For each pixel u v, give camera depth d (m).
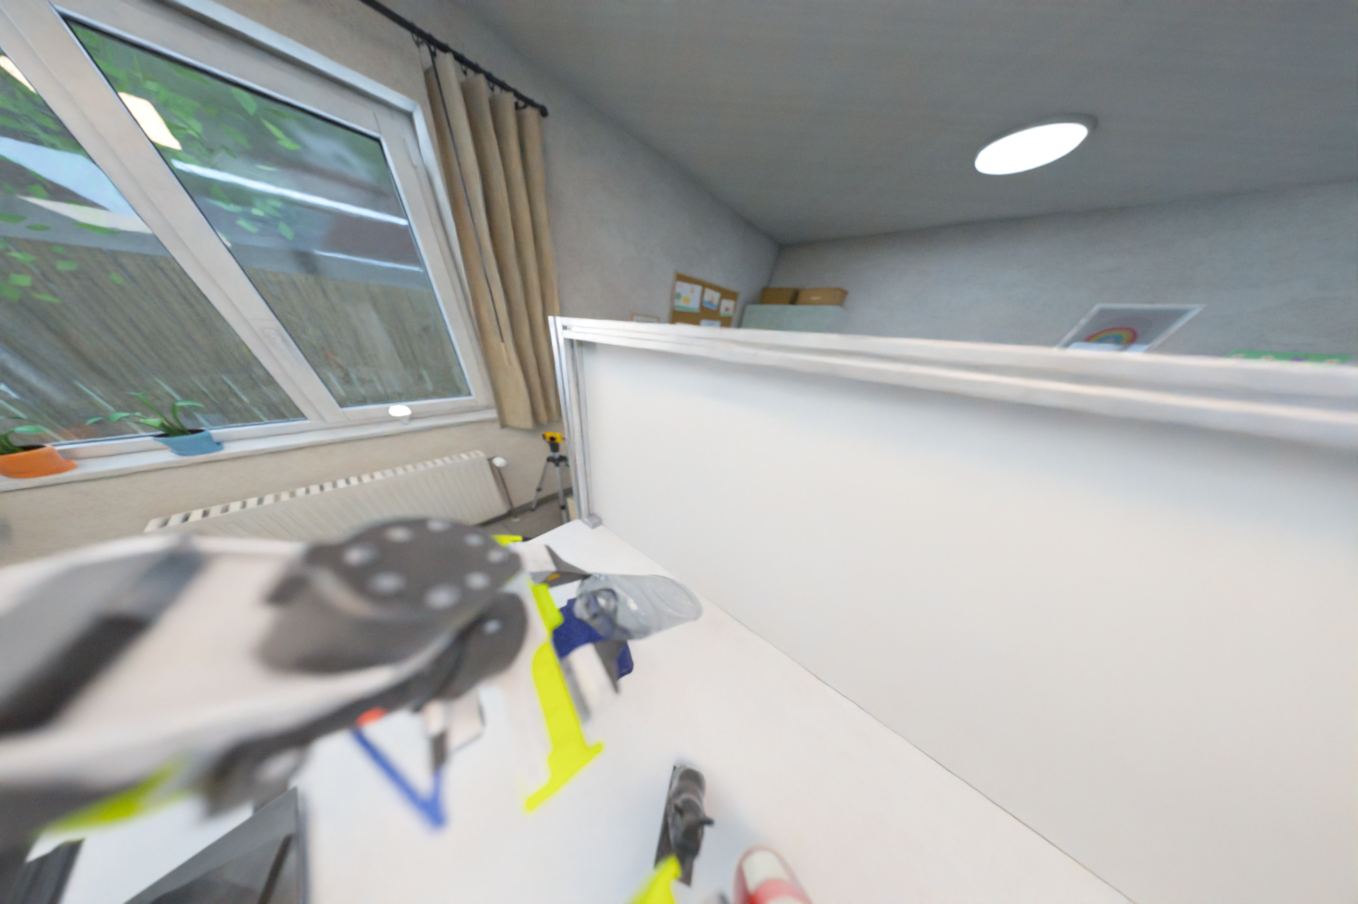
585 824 0.326
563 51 0.883
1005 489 0.231
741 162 1.363
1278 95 0.829
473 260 1.027
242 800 0.080
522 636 0.159
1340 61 0.730
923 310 2.076
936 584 0.298
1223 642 0.194
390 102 0.821
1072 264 1.614
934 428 0.244
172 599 0.096
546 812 0.332
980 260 1.815
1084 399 0.165
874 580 0.342
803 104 1.002
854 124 1.072
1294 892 0.224
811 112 1.034
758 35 0.788
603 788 0.353
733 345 0.299
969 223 1.779
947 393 0.229
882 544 0.317
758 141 1.209
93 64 0.573
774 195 1.644
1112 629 0.226
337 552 0.088
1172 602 0.200
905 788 0.374
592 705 0.155
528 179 0.976
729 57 0.857
